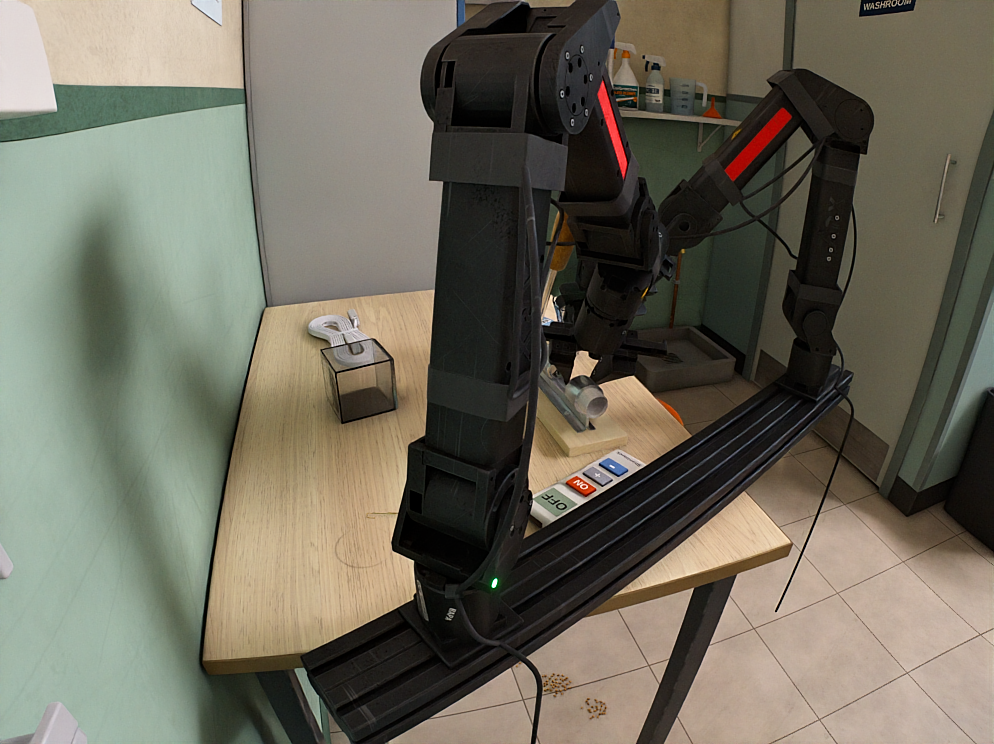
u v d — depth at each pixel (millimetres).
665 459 616
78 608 248
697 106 2231
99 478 310
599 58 314
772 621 1291
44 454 244
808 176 1874
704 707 1095
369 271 1225
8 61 171
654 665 1211
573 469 670
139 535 360
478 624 395
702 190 655
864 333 1734
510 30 359
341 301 1159
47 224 260
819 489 1748
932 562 1392
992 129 1141
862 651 1164
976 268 1258
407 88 1071
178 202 547
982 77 1150
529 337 354
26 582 206
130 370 389
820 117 560
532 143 286
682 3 2004
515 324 314
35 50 187
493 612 403
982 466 1427
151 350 443
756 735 1012
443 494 371
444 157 310
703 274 2614
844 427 1873
